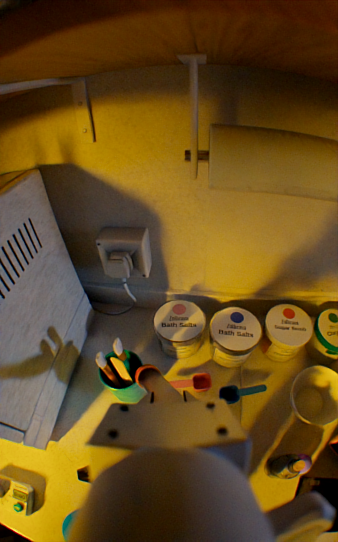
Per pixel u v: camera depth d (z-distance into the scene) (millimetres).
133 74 234
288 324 385
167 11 52
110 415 120
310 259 384
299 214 331
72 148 312
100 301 536
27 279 277
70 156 322
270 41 80
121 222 394
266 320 397
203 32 78
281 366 393
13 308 249
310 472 231
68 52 91
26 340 271
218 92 238
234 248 396
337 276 399
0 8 65
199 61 168
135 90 249
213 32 77
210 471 60
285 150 184
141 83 242
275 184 204
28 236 274
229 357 376
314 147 180
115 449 85
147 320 499
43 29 56
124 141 299
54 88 249
